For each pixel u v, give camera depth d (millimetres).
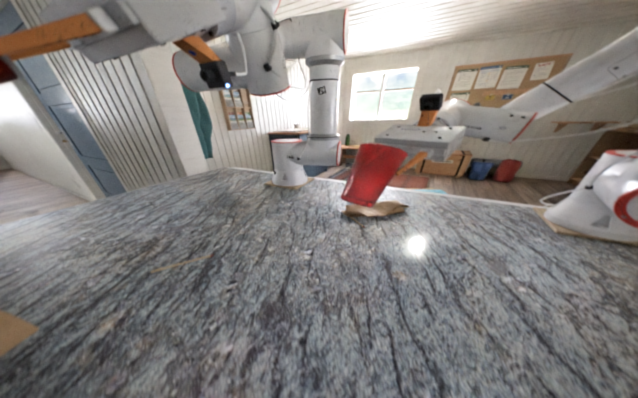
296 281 352
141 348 256
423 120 417
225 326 280
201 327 279
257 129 2468
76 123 1694
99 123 1309
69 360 245
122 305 316
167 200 718
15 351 256
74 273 385
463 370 225
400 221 537
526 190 2472
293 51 585
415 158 362
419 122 423
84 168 2165
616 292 314
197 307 309
